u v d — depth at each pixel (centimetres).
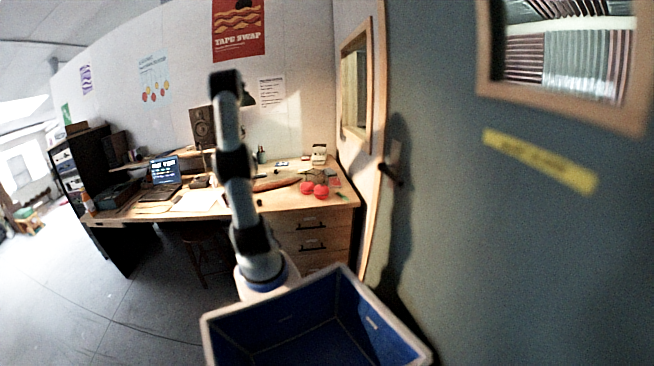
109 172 109.0
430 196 42.7
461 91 27.1
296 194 98.3
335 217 94.3
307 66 121.8
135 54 86.0
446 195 36.5
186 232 106.8
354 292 60.6
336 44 109.4
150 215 79.9
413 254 51.2
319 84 129.3
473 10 16.8
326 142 151.3
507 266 19.2
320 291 67.2
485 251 24.6
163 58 95.7
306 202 91.0
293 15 101.2
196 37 95.6
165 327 80.2
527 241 16.0
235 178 47.4
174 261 137.8
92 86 82.1
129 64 88.1
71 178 73.7
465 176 30.2
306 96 132.4
